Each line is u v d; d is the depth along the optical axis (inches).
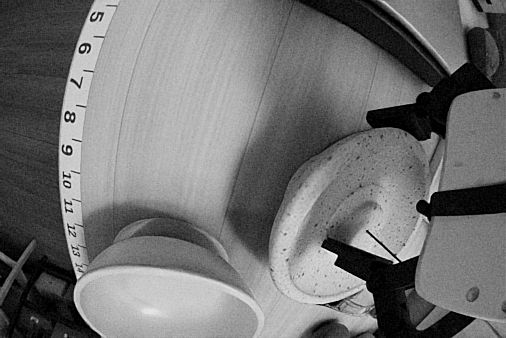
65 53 26.13
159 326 6.13
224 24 4.81
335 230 5.27
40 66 24.55
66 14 22.58
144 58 4.61
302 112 6.15
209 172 6.08
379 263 3.47
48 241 36.69
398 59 6.32
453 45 4.48
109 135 5.00
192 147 5.73
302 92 5.95
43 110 28.18
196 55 4.94
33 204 32.80
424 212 2.85
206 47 4.93
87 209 5.43
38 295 33.25
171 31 4.54
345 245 4.17
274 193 6.81
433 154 8.58
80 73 4.15
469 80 2.70
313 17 5.21
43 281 30.21
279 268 4.51
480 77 2.39
